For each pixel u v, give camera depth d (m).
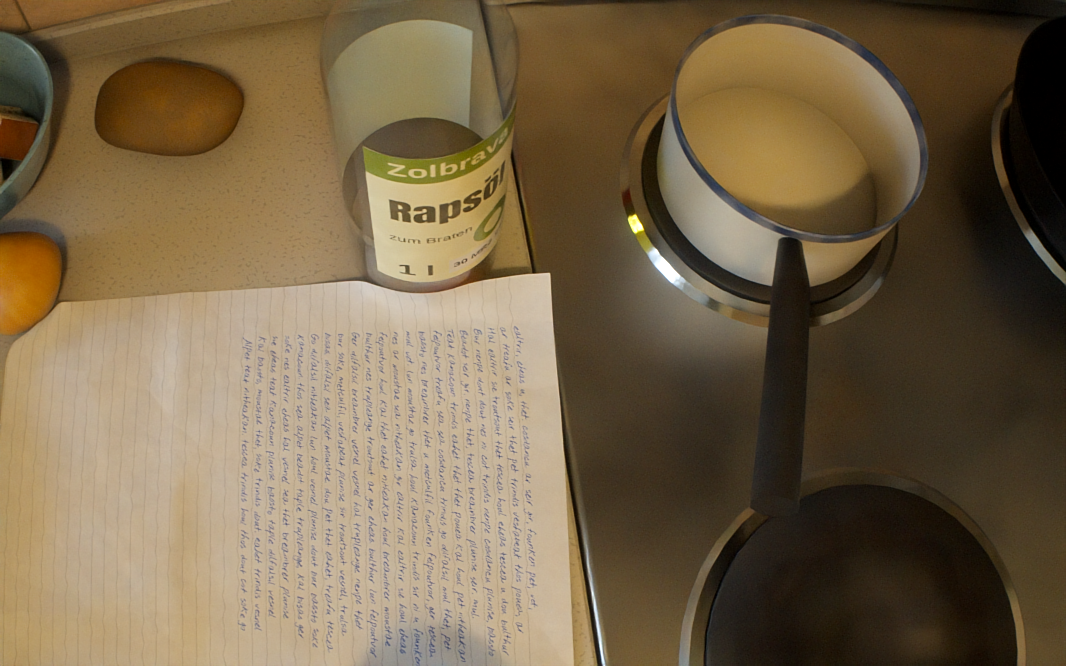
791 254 0.497
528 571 0.547
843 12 0.632
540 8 0.626
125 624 0.540
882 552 0.541
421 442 0.561
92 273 0.584
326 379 0.568
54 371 0.569
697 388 0.571
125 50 0.619
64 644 0.538
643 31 0.623
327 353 0.572
